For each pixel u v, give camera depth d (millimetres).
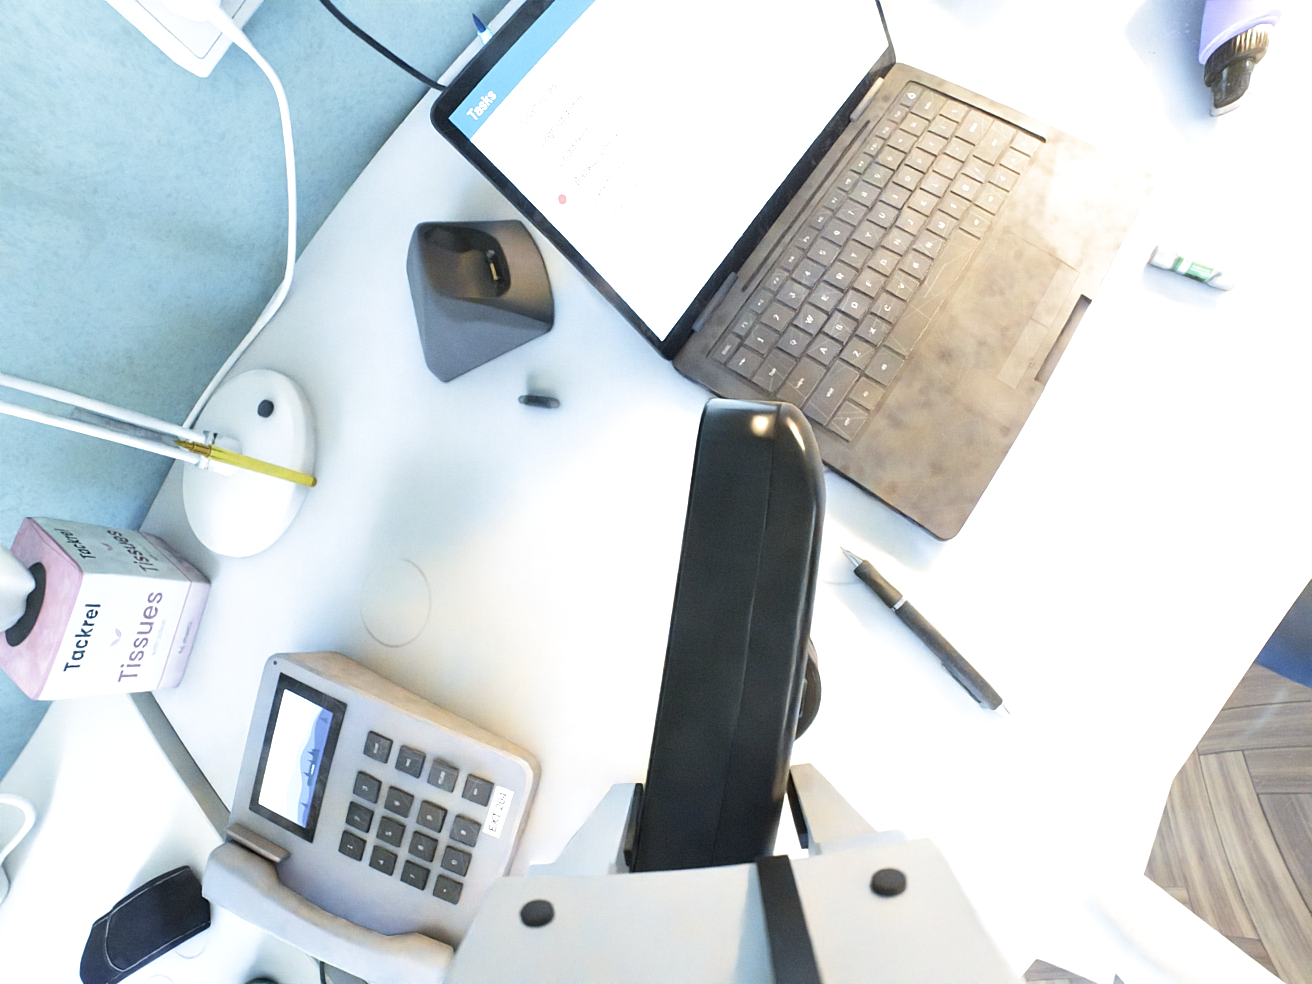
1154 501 307
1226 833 794
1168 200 328
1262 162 317
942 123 368
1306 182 309
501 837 356
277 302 512
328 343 491
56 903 487
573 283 433
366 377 472
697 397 394
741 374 377
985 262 346
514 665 397
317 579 453
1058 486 325
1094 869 282
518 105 252
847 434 354
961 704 321
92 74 351
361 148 547
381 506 446
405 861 354
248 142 453
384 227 498
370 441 459
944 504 332
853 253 370
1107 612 306
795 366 370
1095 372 328
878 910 81
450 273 412
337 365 483
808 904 86
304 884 358
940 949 70
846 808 130
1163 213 328
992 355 337
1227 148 323
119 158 384
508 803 357
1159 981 442
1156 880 807
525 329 421
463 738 364
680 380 399
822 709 342
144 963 401
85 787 502
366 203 511
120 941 405
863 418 352
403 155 510
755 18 299
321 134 503
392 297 479
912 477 339
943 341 346
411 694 402
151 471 554
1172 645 291
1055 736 303
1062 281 331
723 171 341
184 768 480
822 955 74
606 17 252
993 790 307
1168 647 292
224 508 469
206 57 364
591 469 405
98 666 400
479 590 413
